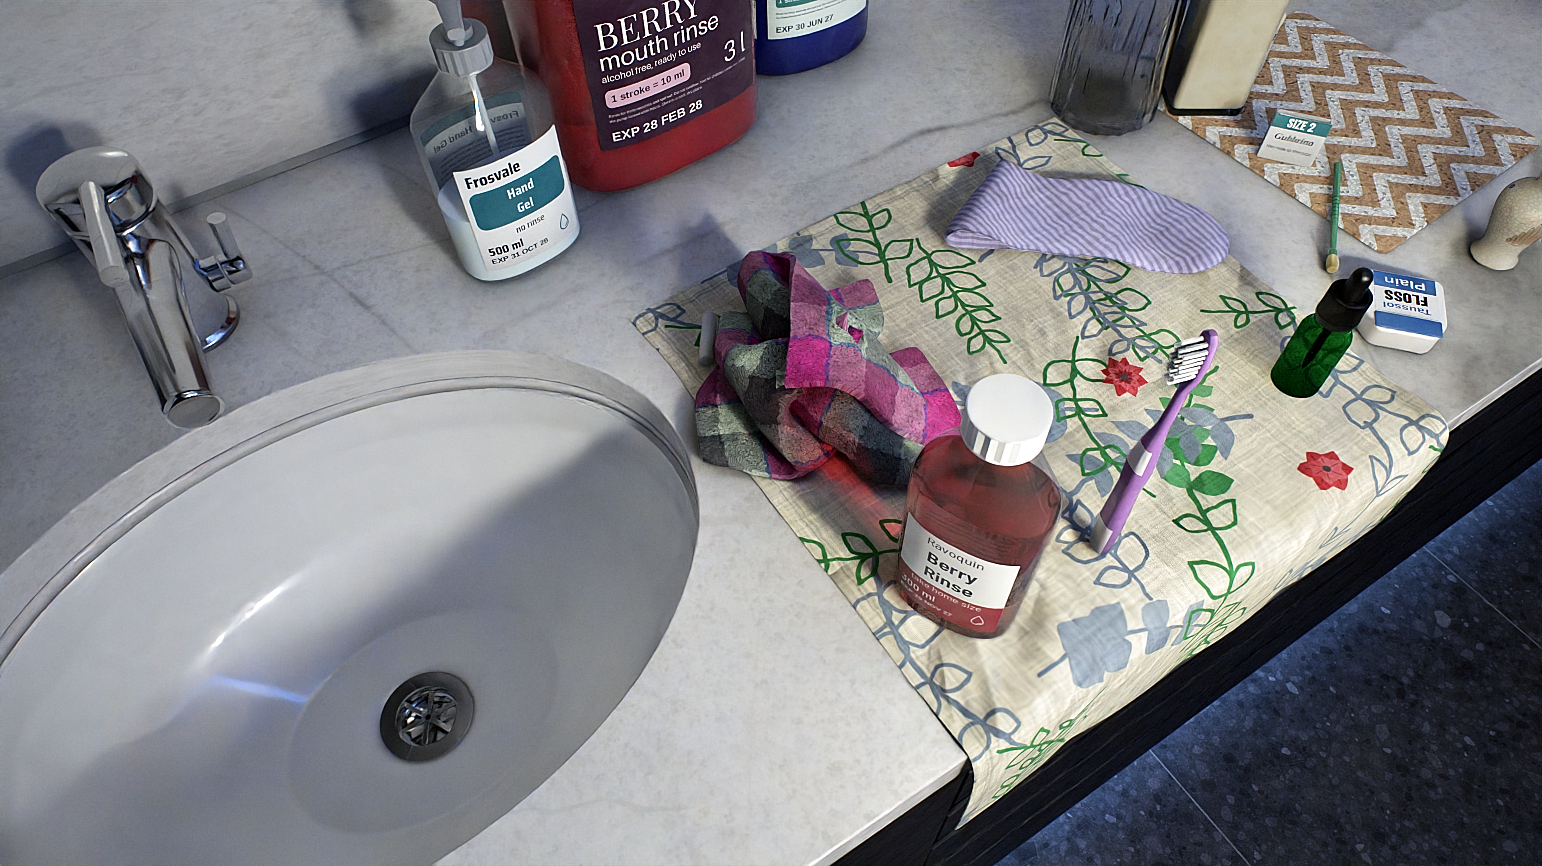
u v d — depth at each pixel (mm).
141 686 630
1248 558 536
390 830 635
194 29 642
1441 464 901
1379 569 1337
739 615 526
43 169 650
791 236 686
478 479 712
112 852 576
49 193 540
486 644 709
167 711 640
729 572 540
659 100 665
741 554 546
